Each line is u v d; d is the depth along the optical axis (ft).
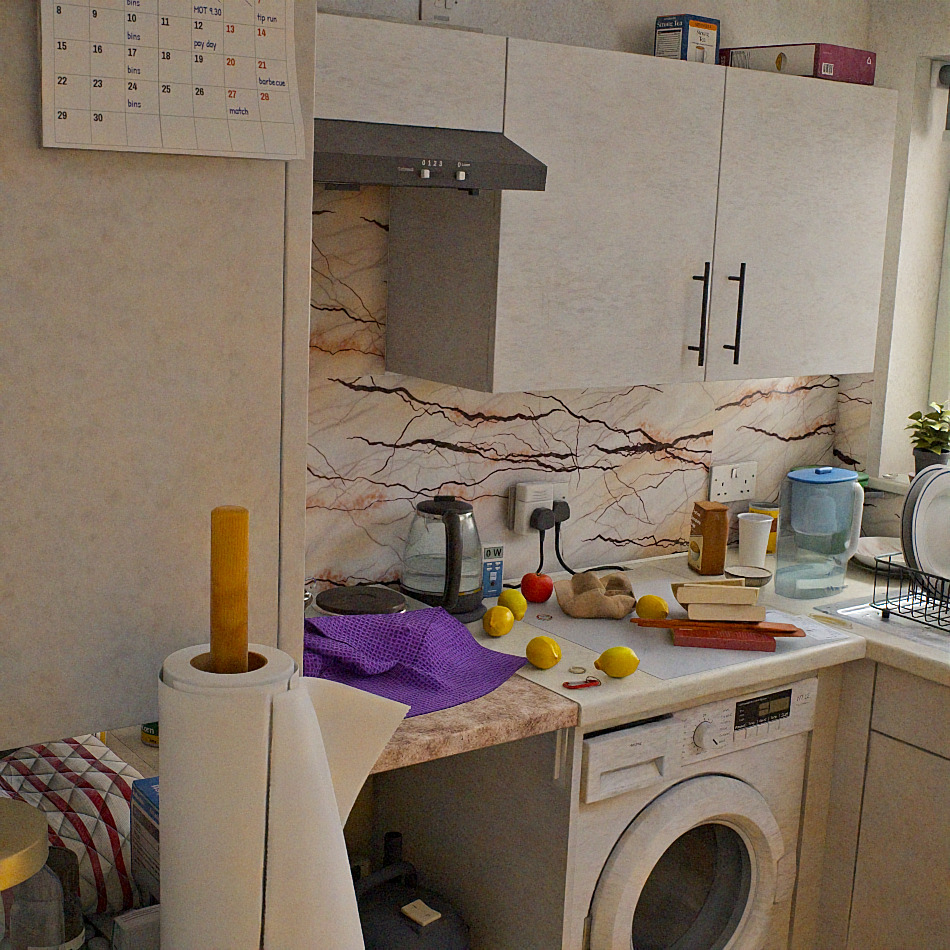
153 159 2.526
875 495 10.557
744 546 9.988
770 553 10.412
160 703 2.516
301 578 2.876
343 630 7.504
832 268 9.128
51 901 2.700
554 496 9.445
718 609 8.270
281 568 2.846
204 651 2.613
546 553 9.536
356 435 8.468
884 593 9.460
